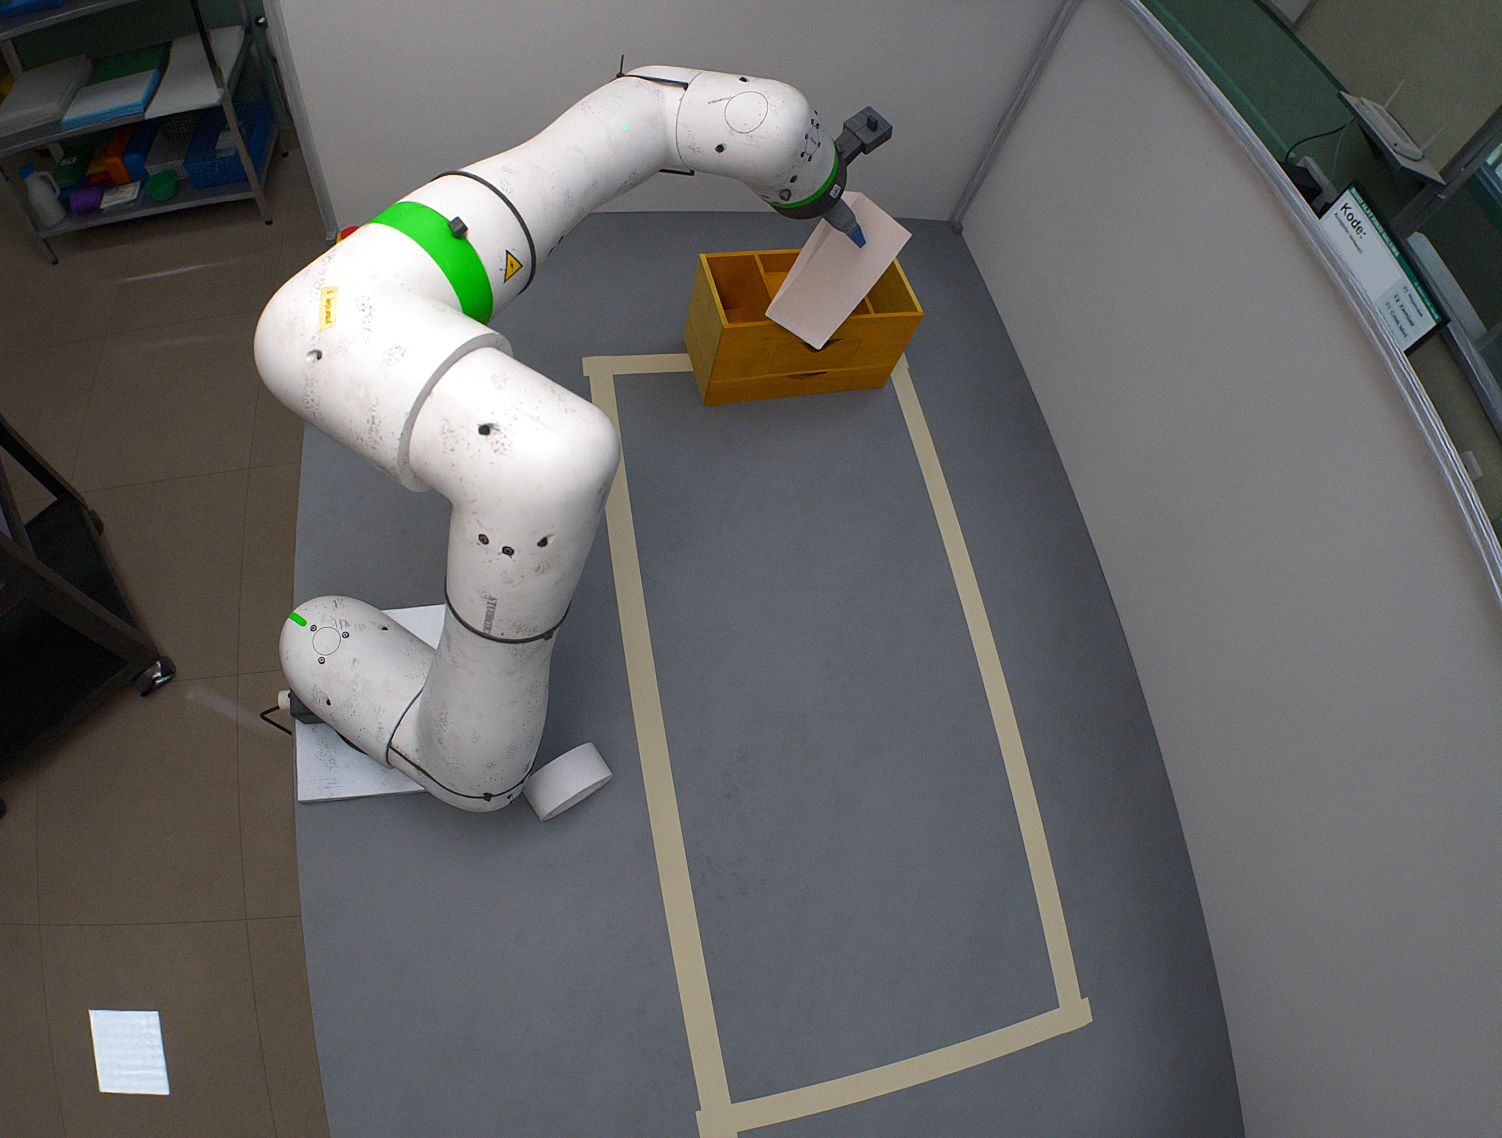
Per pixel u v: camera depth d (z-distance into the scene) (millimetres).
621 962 893
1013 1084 892
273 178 2385
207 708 1659
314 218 2332
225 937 1458
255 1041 1377
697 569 1131
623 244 1374
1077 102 1127
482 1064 810
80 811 1485
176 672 1676
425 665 754
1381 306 1589
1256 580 929
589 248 1356
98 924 1391
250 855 1547
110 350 1998
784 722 1058
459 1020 828
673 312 1323
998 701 1125
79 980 1323
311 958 822
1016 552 1241
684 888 944
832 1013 905
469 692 614
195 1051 1332
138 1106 1239
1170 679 1110
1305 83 1835
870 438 1282
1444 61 1348
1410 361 1728
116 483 1836
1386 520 720
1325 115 1803
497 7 967
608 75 1122
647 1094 828
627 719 1023
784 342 1139
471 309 543
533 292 1292
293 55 943
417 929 864
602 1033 852
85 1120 1183
